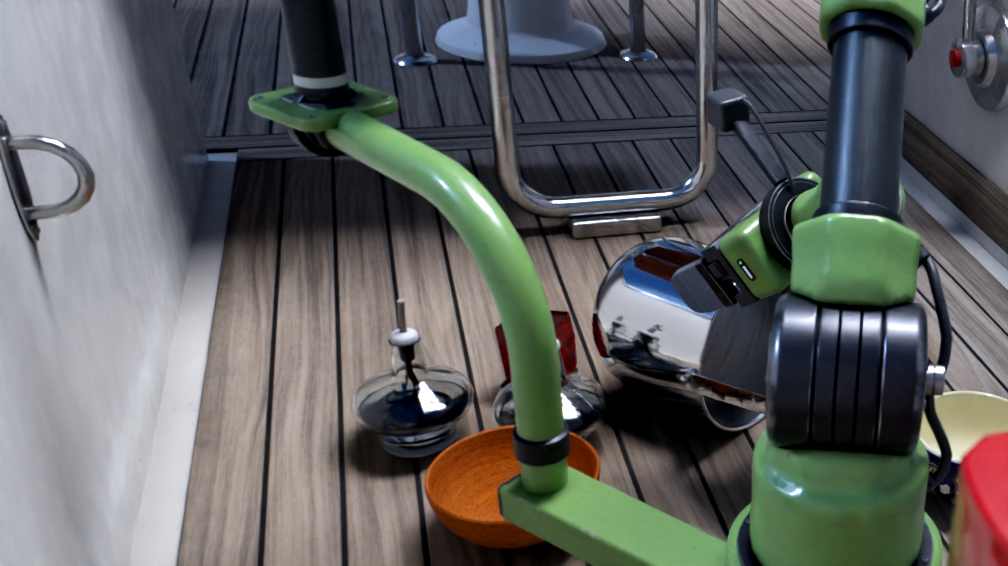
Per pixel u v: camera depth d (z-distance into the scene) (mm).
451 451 841
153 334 954
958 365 1133
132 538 802
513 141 1212
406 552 816
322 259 1175
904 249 556
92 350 771
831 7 592
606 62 1850
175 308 1056
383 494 868
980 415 978
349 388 983
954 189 1444
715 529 876
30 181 693
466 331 1085
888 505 558
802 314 536
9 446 596
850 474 552
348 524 835
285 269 1149
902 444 547
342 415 950
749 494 918
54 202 735
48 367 676
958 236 1420
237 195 1281
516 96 1663
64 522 665
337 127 657
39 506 628
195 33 1747
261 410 942
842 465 551
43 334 676
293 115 649
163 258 1036
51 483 652
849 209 554
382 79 1662
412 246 1223
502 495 664
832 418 533
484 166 1430
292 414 942
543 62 1806
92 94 870
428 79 1684
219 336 1030
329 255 1184
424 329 1080
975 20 1281
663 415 1001
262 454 893
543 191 1384
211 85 1566
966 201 1418
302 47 650
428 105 1592
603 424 979
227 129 1440
